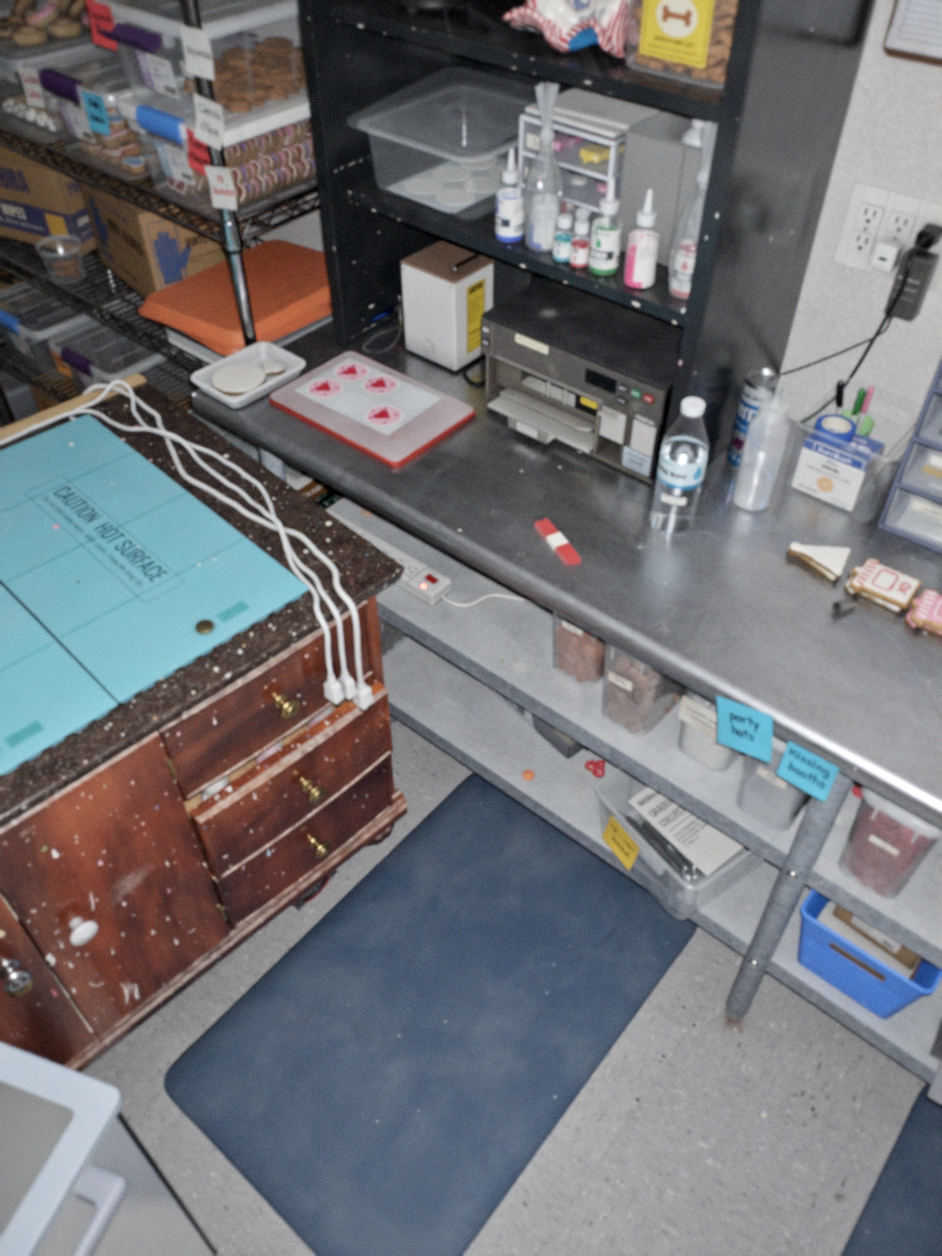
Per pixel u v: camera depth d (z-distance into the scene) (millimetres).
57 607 1373
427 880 2040
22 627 1345
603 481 1542
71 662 1300
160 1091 1763
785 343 1586
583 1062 1788
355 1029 1823
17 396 2895
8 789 1168
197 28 1439
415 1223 1605
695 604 1347
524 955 1927
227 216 1627
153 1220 1254
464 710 2043
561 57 1275
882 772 1154
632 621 1323
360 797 1738
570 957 1924
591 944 1944
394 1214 1614
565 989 1879
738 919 1714
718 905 1733
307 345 1831
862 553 1424
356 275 1767
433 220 1543
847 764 1174
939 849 1486
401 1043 1806
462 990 1876
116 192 1801
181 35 1453
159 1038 1829
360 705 1521
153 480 1580
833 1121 1736
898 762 1160
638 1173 1675
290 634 1351
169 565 1436
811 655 1281
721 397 1479
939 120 1306
